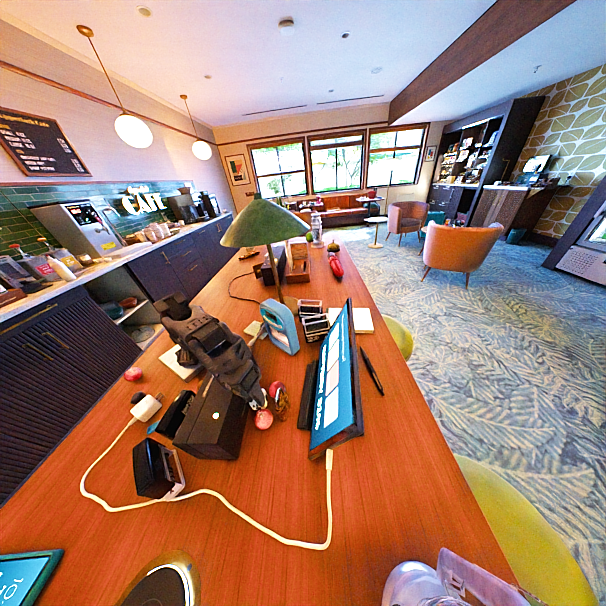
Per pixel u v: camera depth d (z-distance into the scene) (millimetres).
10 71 1293
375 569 203
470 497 241
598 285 1922
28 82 1384
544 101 2747
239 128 4335
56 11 1312
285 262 1005
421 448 294
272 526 240
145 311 1888
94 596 203
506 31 1630
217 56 2047
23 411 943
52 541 242
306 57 2266
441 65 2458
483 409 1074
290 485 273
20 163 1315
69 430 1163
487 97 2971
